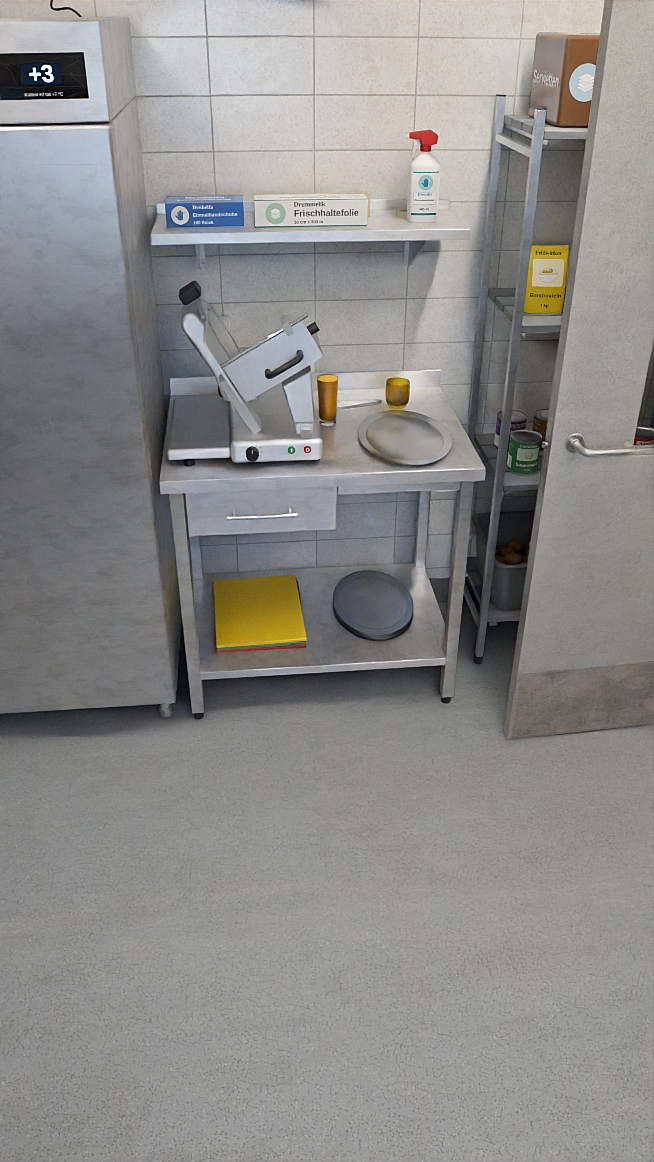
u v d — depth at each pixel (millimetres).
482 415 3199
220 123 2602
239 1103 1950
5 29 1839
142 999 2156
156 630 2702
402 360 3057
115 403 2305
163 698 2847
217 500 2559
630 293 2160
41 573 2554
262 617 3093
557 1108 1943
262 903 2394
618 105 1921
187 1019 2115
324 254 2838
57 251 2088
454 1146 1876
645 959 2255
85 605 2628
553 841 2577
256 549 3401
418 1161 1851
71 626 2662
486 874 2479
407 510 3378
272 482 2519
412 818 2649
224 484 2507
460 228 2552
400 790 2742
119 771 2800
